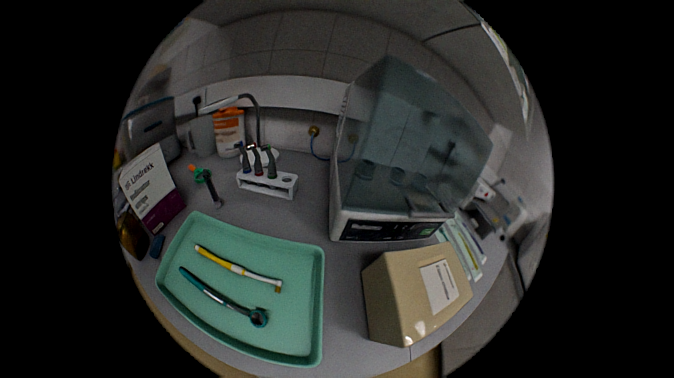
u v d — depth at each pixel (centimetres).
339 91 33.2
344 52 28.2
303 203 27.5
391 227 17.8
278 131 44.5
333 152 34.5
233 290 9.9
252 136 44.6
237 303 8.7
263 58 27.0
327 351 6.4
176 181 19.3
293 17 17.7
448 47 14.4
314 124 43.7
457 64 19.4
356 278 16.3
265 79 28.9
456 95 31.3
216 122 26.6
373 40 24.5
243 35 18.2
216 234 15.4
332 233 18.8
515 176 31.2
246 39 19.9
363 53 28.2
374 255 20.2
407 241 23.6
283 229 21.1
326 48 27.3
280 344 6.1
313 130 42.3
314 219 24.6
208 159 32.0
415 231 19.4
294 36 23.3
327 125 44.1
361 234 18.4
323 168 41.8
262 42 22.6
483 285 10.0
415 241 23.7
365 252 20.5
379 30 21.4
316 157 44.0
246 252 15.3
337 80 34.5
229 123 29.1
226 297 8.6
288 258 16.9
